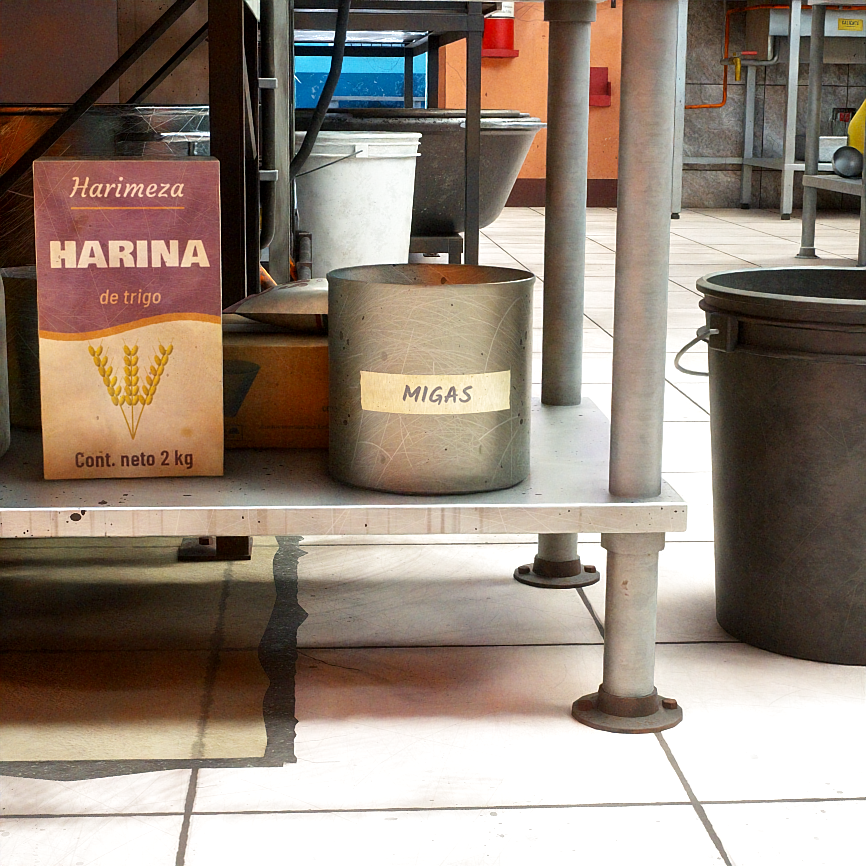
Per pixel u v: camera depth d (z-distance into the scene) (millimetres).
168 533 1181
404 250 3780
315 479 1267
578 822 1076
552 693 1309
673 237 5628
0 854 1021
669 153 1175
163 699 1288
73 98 2084
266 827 1064
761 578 1400
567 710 1273
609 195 7125
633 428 1206
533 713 1266
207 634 1444
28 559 1671
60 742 1200
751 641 1423
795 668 1371
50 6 2060
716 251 5127
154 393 1254
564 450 1379
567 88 1521
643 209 1175
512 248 5158
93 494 1213
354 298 1212
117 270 1232
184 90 2091
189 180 1228
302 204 3743
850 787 1133
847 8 6481
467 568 1655
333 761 1171
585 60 1522
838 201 7199
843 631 1371
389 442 1215
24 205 1665
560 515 1199
